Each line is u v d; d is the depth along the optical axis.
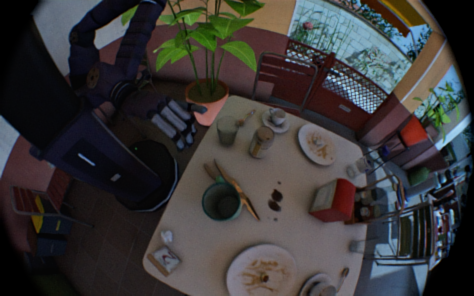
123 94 0.191
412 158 1.077
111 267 0.633
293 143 0.516
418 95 0.520
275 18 0.830
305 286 0.240
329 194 0.320
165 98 0.207
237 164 0.456
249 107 0.600
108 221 0.853
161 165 0.939
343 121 1.564
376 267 0.633
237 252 0.317
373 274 0.595
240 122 0.546
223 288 0.257
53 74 0.118
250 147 0.451
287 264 0.284
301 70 0.826
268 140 0.374
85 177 0.346
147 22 0.207
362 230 0.330
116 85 0.185
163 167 0.933
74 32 0.150
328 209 0.288
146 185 0.715
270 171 0.450
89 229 0.755
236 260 0.288
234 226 0.356
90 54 0.256
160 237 0.306
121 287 0.554
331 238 0.330
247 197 0.391
